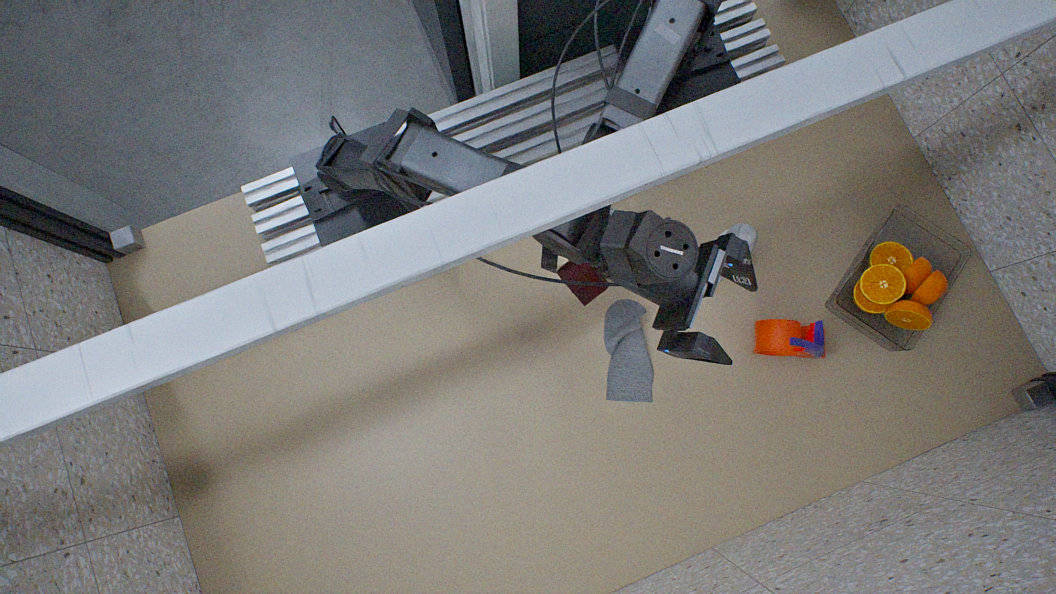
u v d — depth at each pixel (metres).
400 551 1.066
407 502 1.082
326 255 0.351
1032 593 0.568
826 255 1.160
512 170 0.686
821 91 0.368
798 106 0.367
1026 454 0.894
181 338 0.343
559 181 0.359
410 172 0.730
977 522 0.750
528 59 1.347
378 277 0.349
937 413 1.104
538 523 1.073
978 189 1.105
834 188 1.185
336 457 1.097
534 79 1.189
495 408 1.111
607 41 1.411
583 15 1.275
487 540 1.069
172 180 1.964
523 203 0.357
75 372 0.340
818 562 0.827
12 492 0.771
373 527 1.074
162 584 0.969
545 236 0.659
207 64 2.040
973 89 1.036
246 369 1.128
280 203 1.188
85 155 1.982
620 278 0.649
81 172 1.971
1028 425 1.009
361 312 1.146
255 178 1.963
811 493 1.080
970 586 0.621
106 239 1.135
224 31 2.062
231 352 0.349
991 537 0.701
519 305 1.147
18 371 0.340
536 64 1.380
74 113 2.010
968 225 1.158
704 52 1.180
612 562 1.060
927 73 0.377
